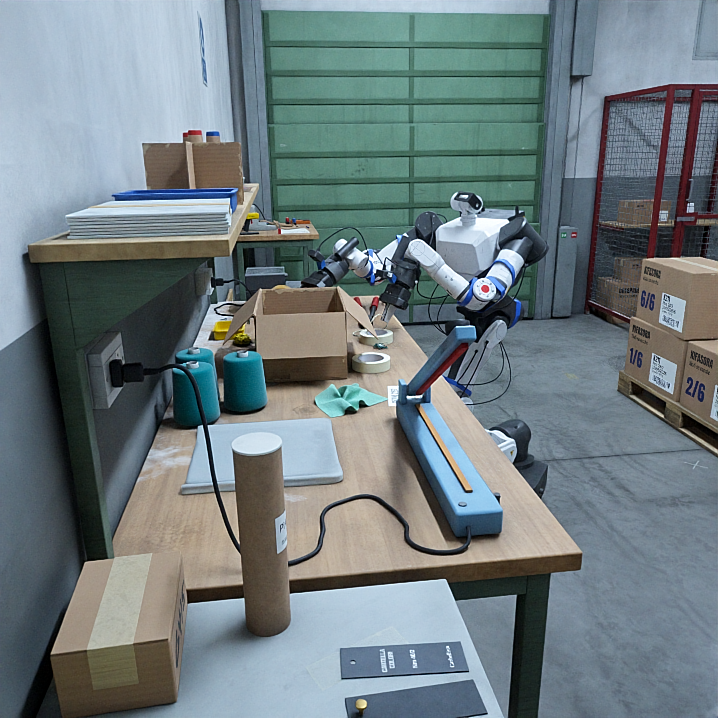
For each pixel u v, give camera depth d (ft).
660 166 16.187
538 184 18.852
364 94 17.654
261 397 5.127
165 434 4.738
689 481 9.959
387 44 17.330
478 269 7.528
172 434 4.736
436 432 4.261
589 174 19.344
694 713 5.825
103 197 3.722
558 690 6.096
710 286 11.241
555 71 17.785
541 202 19.005
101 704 2.326
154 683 2.341
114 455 3.669
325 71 17.327
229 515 3.643
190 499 3.822
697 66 18.808
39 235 2.678
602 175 19.258
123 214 2.638
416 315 19.403
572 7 17.346
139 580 2.616
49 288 2.596
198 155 4.419
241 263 14.469
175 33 7.100
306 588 3.107
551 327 19.041
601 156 19.082
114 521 3.597
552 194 18.810
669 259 12.674
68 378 2.716
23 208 2.522
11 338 2.346
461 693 2.402
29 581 2.393
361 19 17.086
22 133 2.552
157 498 3.838
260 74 16.826
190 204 3.113
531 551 3.272
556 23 17.414
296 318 5.627
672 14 18.278
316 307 6.835
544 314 19.907
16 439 2.343
